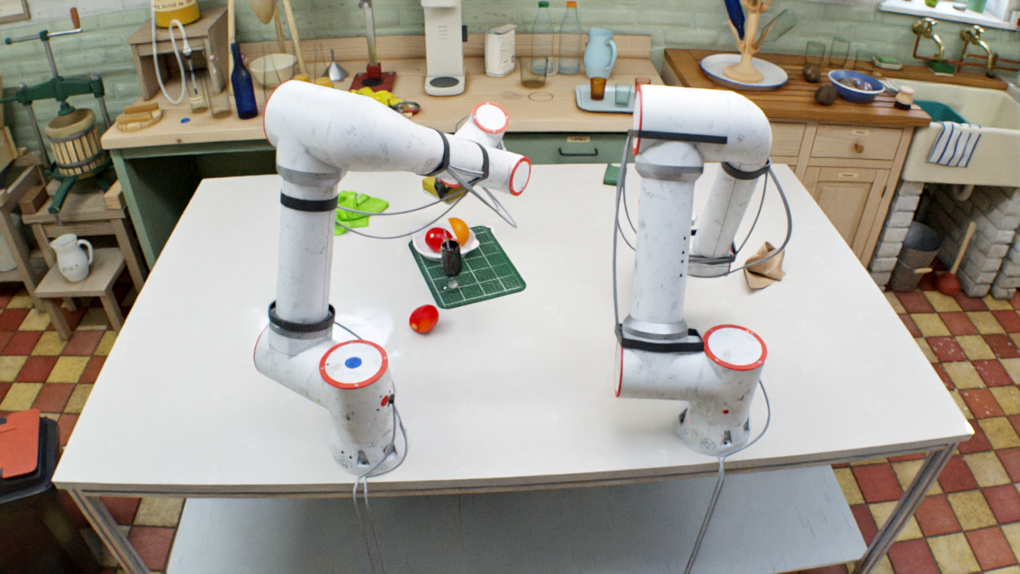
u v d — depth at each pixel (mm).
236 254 1744
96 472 1193
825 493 1847
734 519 1788
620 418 1341
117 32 2481
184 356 1447
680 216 1124
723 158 1112
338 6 2510
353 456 1201
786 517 1789
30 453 1546
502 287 1647
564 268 1715
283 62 2470
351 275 1680
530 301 1614
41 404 2325
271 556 1674
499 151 1316
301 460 1244
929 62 2729
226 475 1209
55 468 1595
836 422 1331
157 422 1298
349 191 1971
